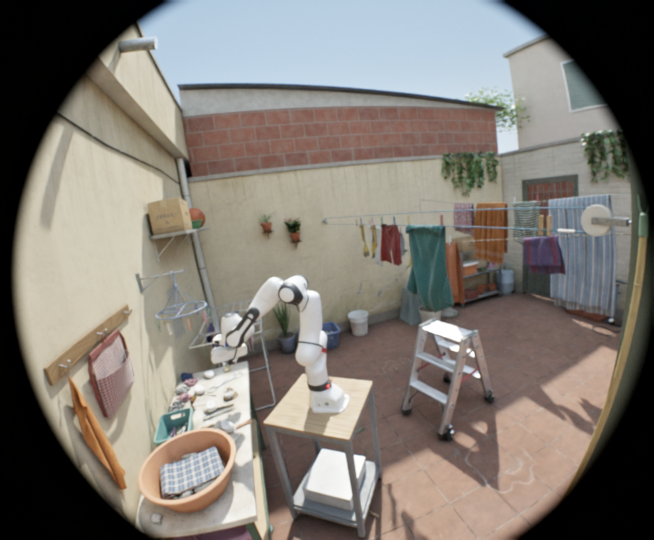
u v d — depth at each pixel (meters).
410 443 2.062
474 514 1.425
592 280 2.076
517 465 1.681
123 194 1.540
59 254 0.874
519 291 4.741
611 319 3.097
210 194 3.356
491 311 4.187
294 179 3.623
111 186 1.389
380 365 3.202
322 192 3.762
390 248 2.137
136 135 1.877
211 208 3.389
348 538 1.419
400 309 4.463
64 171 0.946
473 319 4.017
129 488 0.928
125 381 1.065
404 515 1.512
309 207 3.746
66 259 0.914
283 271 3.794
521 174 4.243
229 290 3.627
